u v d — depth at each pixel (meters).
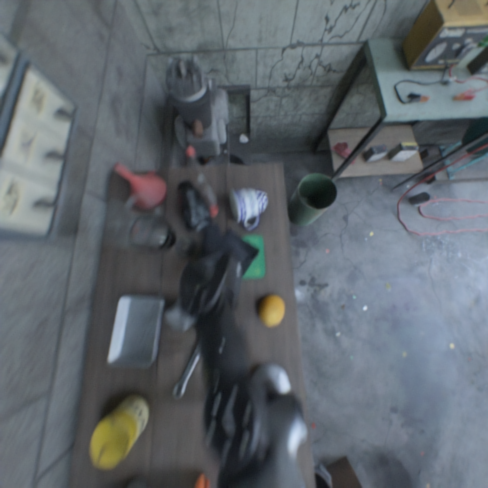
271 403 0.317
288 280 0.456
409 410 1.103
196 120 0.633
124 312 0.437
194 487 0.341
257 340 0.427
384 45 0.772
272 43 0.788
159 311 0.416
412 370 1.150
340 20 0.727
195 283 0.306
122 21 0.649
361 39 0.790
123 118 0.627
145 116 0.771
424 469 1.040
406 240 1.334
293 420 0.281
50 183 0.273
